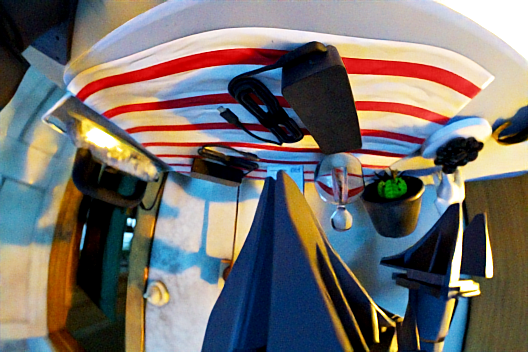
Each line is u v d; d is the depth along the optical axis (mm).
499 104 53
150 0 74
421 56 63
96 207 1237
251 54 95
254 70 105
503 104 50
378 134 156
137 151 286
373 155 202
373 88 102
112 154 238
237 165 281
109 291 833
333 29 70
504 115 57
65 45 79
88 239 1118
